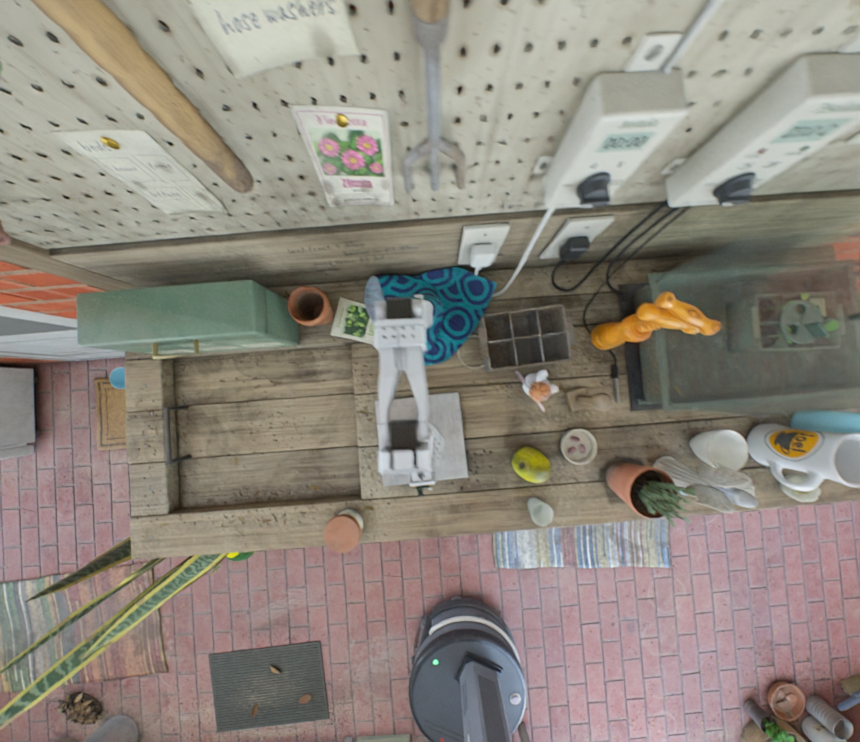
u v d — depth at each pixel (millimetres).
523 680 1111
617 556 1373
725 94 230
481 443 528
